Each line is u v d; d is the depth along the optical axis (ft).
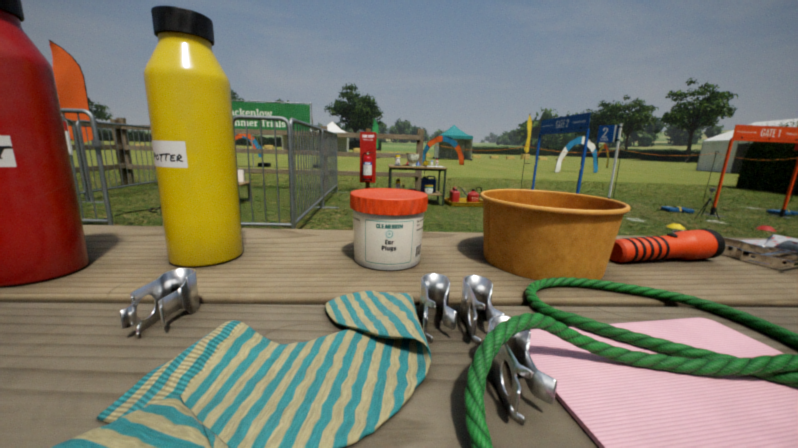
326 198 17.416
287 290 0.902
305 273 1.026
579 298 0.915
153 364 0.585
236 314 0.767
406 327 0.643
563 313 0.755
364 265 1.089
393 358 0.613
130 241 1.286
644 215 15.618
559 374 0.579
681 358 0.590
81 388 0.523
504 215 1.060
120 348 0.627
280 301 0.859
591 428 0.467
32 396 0.503
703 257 1.262
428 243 1.400
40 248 0.882
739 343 0.695
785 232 12.670
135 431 0.399
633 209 17.276
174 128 0.936
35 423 0.456
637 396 0.532
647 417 0.489
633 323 0.764
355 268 1.083
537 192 1.383
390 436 0.456
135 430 0.400
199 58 0.945
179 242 1.015
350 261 1.148
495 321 0.609
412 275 1.040
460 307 0.792
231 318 0.748
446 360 0.626
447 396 0.534
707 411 0.505
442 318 0.731
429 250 1.303
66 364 0.577
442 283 0.804
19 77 0.808
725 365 0.570
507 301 0.894
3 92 0.787
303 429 0.453
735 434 0.464
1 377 0.540
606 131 18.560
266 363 0.584
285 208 14.313
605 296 0.933
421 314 0.774
